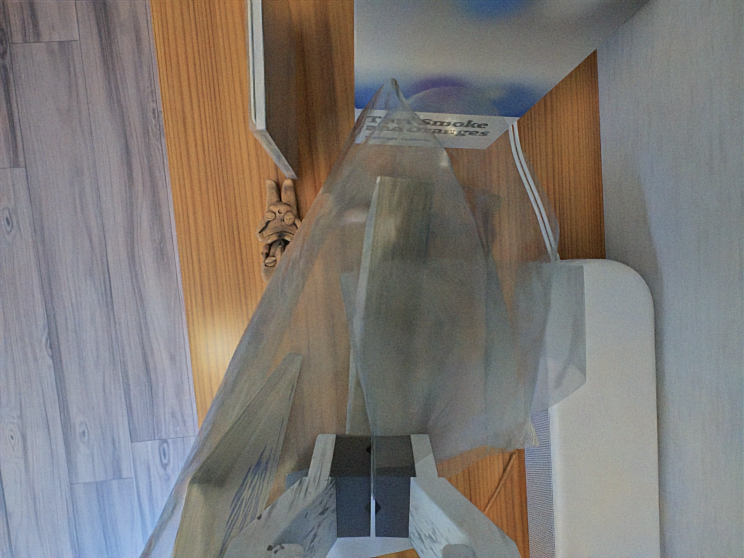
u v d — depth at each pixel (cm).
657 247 29.6
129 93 102.2
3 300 103.3
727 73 23.1
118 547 109.2
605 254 35.7
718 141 24.0
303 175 33.6
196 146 33.0
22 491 106.6
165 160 103.7
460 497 7.5
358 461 8.5
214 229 33.5
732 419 24.7
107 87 101.7
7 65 99.9
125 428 107.3
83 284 104.4
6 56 99.8
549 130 34.7
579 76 34.6
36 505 107.1
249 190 33.4
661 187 28.7
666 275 28.9
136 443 107.8
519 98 24.1
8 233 102.4
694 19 24.9
